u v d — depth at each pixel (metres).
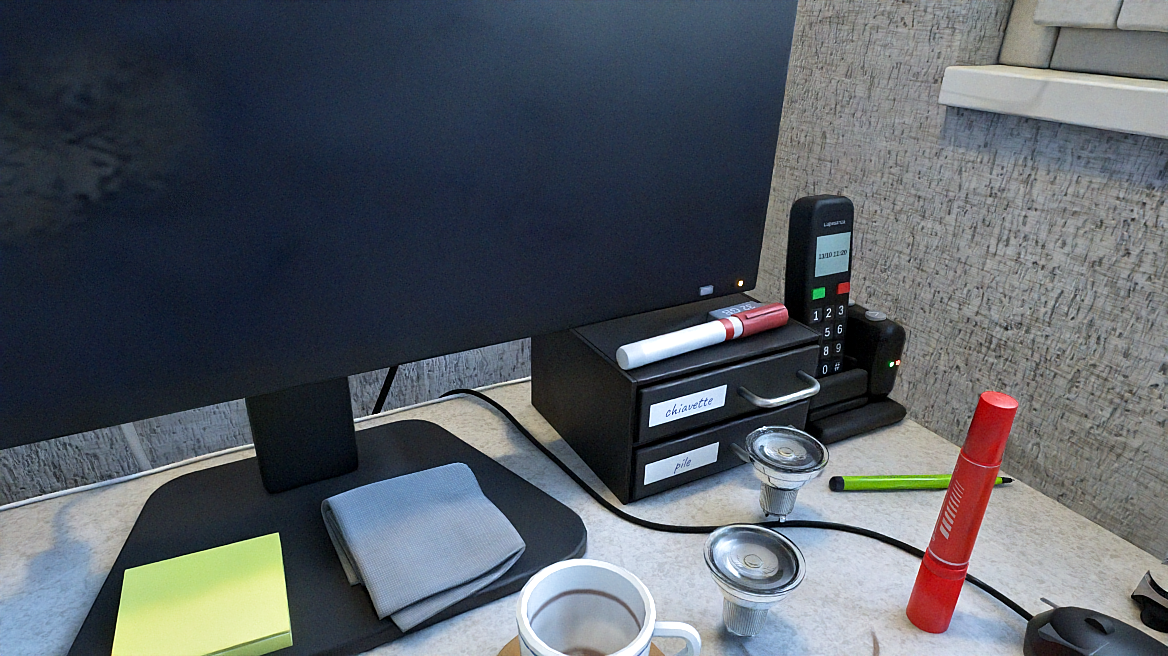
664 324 0.509
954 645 0.377
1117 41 0.539
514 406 0.581
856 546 0.443
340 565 0.400
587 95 0.397
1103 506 0.560
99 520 0.445
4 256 0.294
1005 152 0.573
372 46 0.332
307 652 0.347
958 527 0.355
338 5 0.318
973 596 0.409
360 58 0.331
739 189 0.481
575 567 0.339
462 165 0.377
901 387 0.704
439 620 0.378
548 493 0.482
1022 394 0.599
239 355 0.358
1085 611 0.361
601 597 0.345
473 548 0.402
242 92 0.313
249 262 0.343
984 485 0.342
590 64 0.390
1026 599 0.408
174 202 0.317
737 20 0.426
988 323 0.613
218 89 0.308
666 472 0.473
